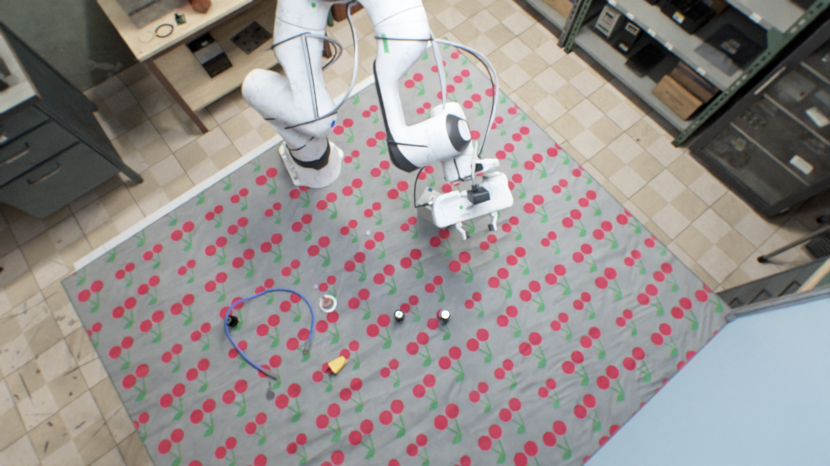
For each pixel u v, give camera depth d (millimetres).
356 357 1180
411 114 1450
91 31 2277
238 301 1194
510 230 1302
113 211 2340
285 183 1367
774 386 786
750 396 814
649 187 2347
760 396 790
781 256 2203
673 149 2426
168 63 2484
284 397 1147
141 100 2589
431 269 1263
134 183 2397
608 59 2487
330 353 1185
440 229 1306
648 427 1006
